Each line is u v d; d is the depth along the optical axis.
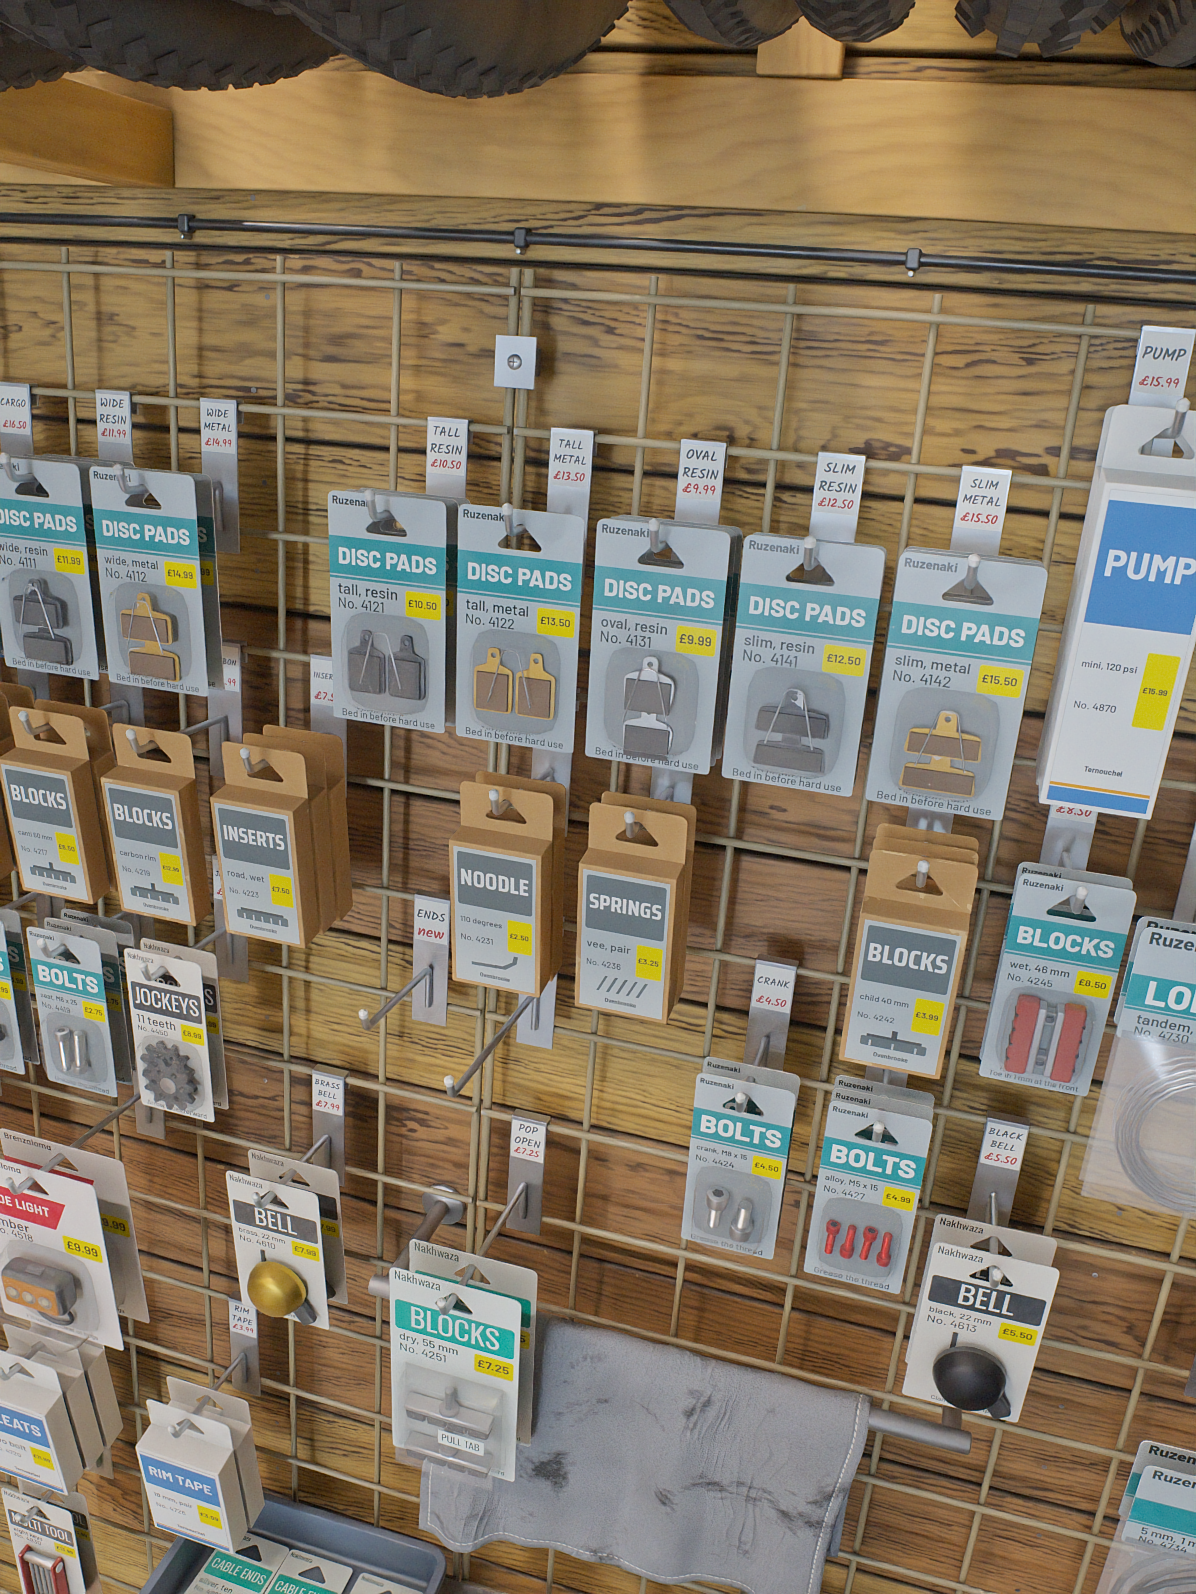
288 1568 1.023
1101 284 0.659
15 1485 1.228
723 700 0.702
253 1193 0.827
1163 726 0.592
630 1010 0.727
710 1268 0.915
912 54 0.657
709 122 0.680
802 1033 0.838
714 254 0.710
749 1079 0.742
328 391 0.798
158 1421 0.958
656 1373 0.817
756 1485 0.822
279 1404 1.085
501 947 0.734
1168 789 0.725
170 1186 1.044
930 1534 0.931
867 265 0.689
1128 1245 0.822
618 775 0.787
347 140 0.738
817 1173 0.866
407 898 0.848
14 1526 1.053
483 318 0.757
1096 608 0.578
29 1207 0.856
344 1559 1.037
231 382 0.815
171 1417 0.950
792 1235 0.887
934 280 0.682
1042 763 0.642
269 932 0.783
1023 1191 0.826
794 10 0.430
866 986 0.674
